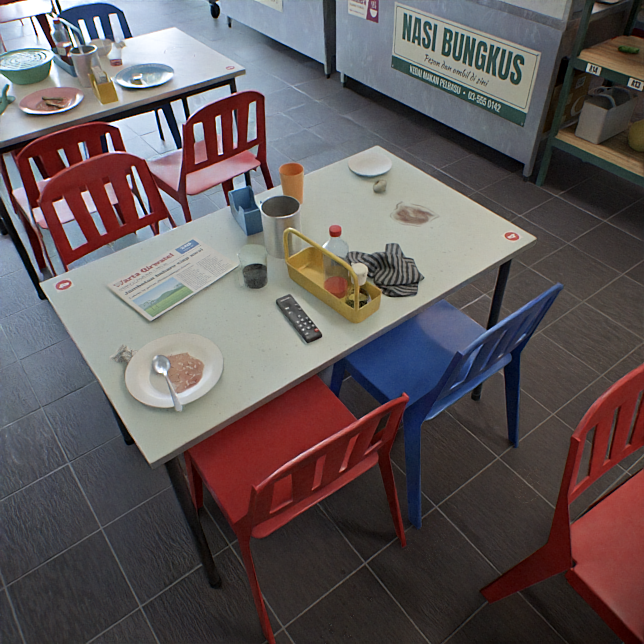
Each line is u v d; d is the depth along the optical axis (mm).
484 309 2522
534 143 3043
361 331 1401
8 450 2060
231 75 2545
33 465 2015
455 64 3231
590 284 2623
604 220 2970
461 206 1770
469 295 2588
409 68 3528
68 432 2109
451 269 1559
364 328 1408
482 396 2187
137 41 2835
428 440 2054
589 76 3145
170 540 1814
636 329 2418
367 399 2188
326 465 1208
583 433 1160
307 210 1771
